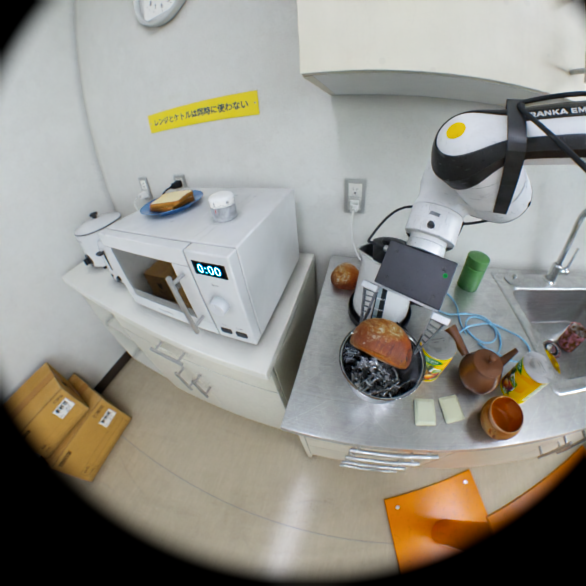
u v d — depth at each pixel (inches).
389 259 13.23
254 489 24.09
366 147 24.69
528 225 23.01
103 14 21.04
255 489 24.11
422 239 12.08
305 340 32.13
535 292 22.05
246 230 17.28
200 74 24.53
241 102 25.34
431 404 13.14
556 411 9.16
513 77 8.40
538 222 22.34
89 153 35.07
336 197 28.69
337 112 23.56
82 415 21.97
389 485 23.75
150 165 33.99
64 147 29.18
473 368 13.14
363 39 9.86
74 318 32.46
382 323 11.62
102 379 36.38
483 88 11.39
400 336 10.85
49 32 18.08
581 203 18.91
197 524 16.84
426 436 11.23
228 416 36.52
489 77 8.91
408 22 8.79
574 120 4.20
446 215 11.35
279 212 22.74
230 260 14.43
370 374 16.43
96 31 22.81
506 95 11.87
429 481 22.86
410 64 9.92
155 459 25.72
